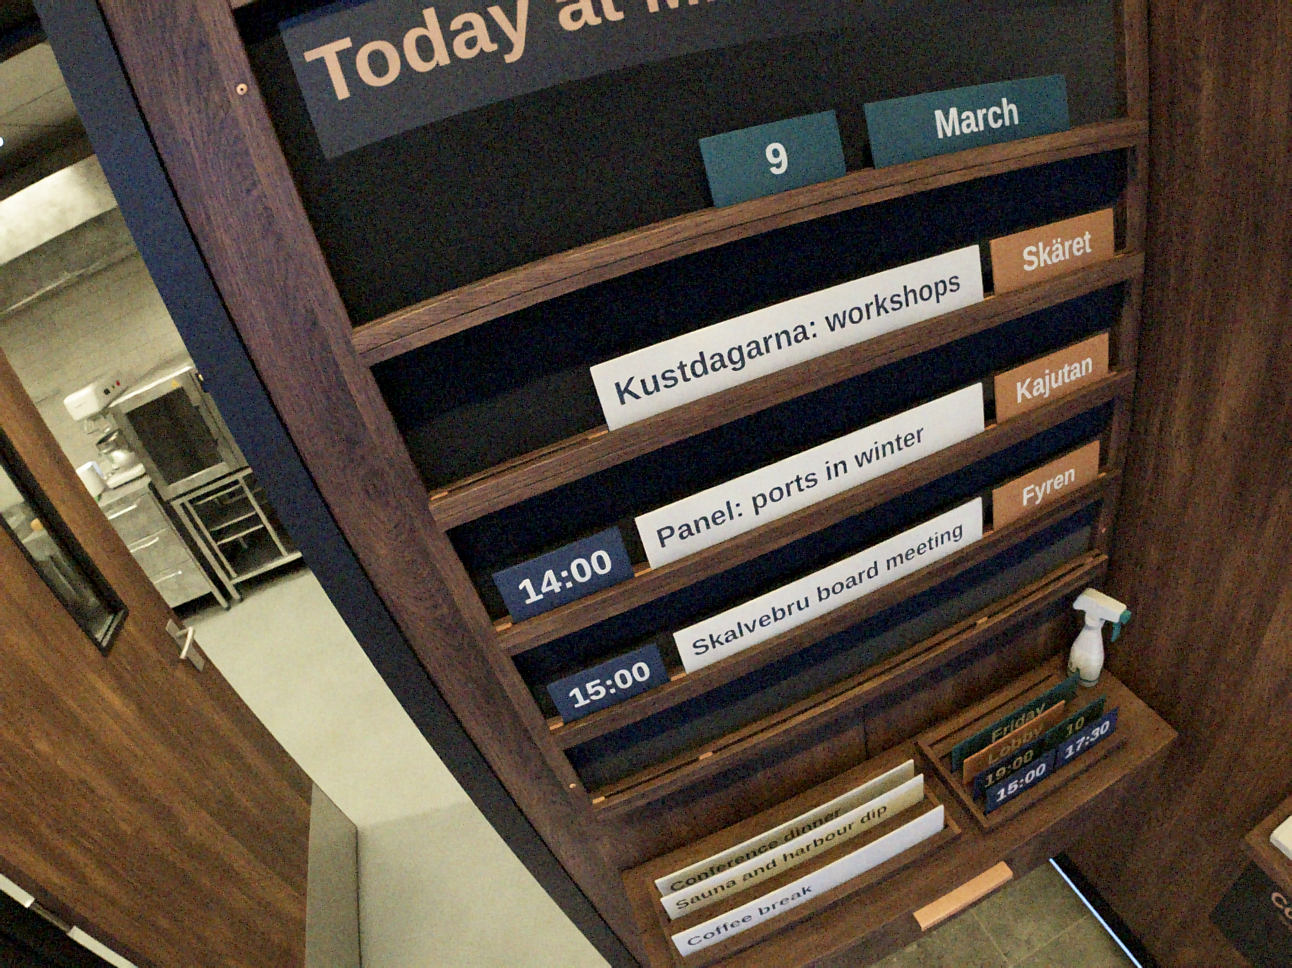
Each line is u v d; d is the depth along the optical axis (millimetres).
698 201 572
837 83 557
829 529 794
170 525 3235
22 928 786
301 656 3064
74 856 926
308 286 482
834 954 837
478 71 466
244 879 1398
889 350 652
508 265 546
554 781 859
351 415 568
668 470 686
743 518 705
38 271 2919
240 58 390
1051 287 684
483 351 572
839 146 556
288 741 2588
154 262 449
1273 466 707
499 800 836
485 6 444
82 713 1107
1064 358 762
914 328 651
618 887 1029
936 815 890
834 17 527
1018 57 595
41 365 3161
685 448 681
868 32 542
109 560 1387
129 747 1210
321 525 597
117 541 1446
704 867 911
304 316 517
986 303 667
